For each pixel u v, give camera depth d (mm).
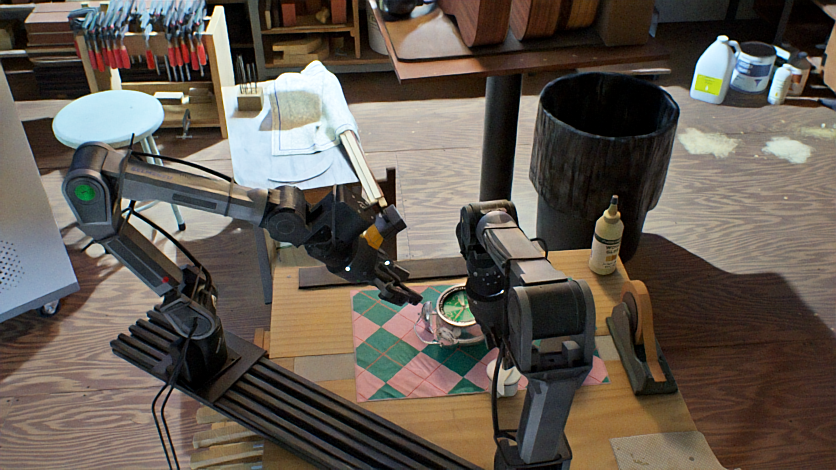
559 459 1002
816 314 2654
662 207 3113
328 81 2765
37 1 3796
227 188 1165
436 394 1364
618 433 1303
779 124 3593
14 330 2592
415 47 2344
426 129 3558
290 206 1169
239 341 1411
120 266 2837
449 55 2306
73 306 2679
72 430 2286
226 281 2777
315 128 2627
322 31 3674
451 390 1371
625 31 2326
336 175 2471
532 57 2324
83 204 1105
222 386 1331
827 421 2314
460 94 3804
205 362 1335
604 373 1402
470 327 1419
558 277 898
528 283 890
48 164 3337
